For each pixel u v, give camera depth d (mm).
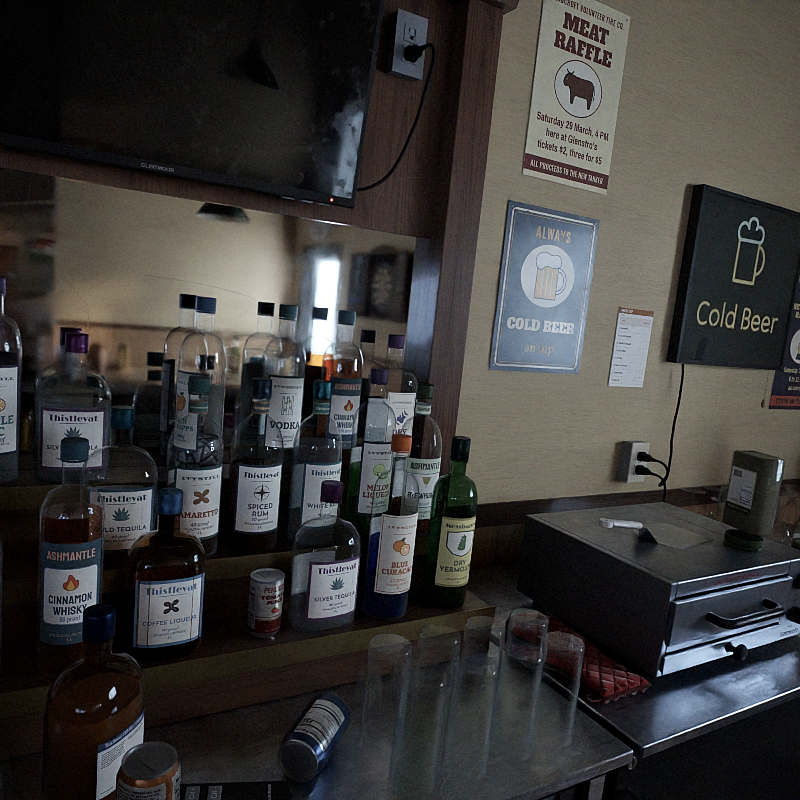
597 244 1716
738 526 1379
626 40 1641
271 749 923
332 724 903
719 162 1899
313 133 1177
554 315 1679
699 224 1847
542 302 1652
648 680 1209
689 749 1161
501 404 1648
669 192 1817
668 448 2008
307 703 1037
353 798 847
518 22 1480
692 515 1610
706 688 1201
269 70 1109
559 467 1788
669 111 1764
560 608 1382
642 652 1203
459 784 892
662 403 1957
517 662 1227
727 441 2155
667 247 1851
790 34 1961
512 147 1530
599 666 1187
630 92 1683
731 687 1213
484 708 1072
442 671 1170
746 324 2049
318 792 851
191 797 791
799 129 2062
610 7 1598
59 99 980
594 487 1872
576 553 1345
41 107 973
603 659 1214
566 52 1556
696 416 2050
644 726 1066
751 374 2157
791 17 1950
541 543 1433
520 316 1624
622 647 1242
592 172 1660
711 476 2144
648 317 1856
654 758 1111
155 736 925
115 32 988
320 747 860
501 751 969
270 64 1107
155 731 935
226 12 1051
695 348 1944
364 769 902
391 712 1036
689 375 1998
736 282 1987
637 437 1927
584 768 950
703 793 1213
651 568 1217
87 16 965
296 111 1151
